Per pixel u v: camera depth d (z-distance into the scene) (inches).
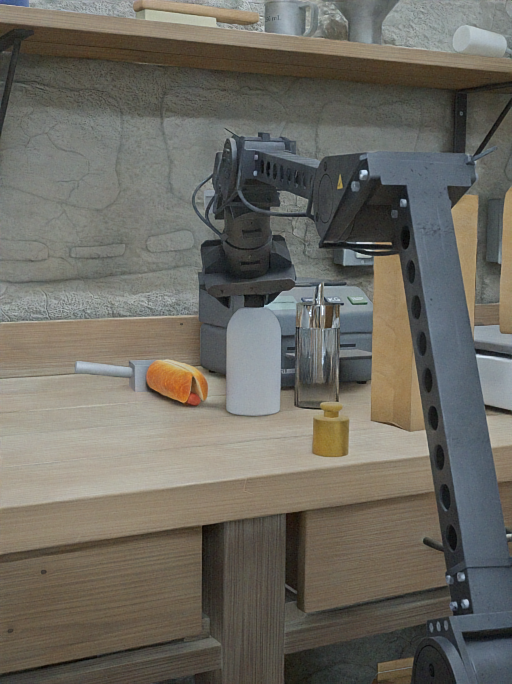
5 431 48.97
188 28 58.91
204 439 47.54
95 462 42.79
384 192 29.39
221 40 59.96
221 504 40.29
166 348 69.71
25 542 36.69
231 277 51.48
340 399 58.63
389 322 50.75
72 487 38.78
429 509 46.98
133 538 40.14
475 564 25.77
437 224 28.87
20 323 64.81
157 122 69.13
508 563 25.97
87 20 56.09
